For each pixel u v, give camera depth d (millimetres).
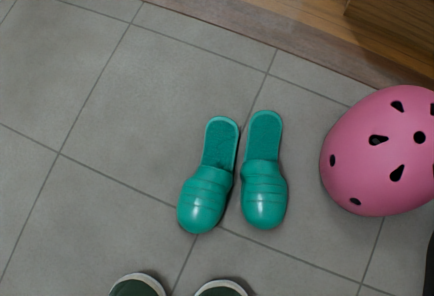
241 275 587
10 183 628
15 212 614
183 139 648
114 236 605
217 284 541
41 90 676
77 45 701
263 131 627
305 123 655
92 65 688
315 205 616
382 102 523
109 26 711
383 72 678
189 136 650
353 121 539
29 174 633
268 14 711
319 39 696
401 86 546
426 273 569
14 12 727
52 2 731
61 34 708
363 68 680
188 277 587
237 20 708
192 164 636
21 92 676
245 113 660
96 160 639
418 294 572
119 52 695
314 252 596
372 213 547
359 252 594
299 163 636
